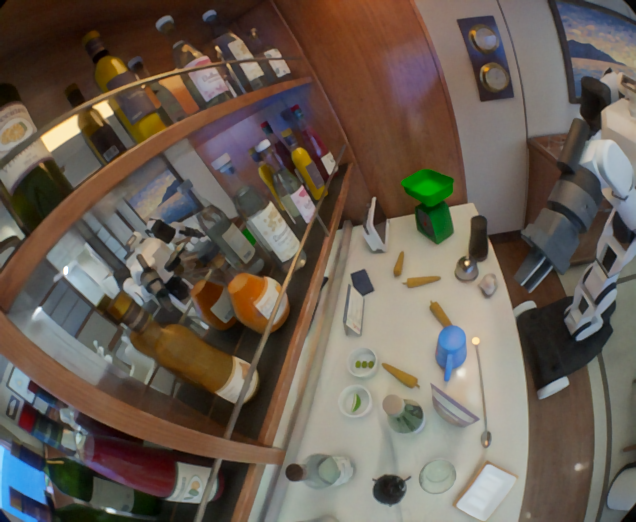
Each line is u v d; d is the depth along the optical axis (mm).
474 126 1088
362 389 559
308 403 601
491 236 1607
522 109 872
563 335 793
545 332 866
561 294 1047
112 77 177
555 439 545
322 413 579
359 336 715
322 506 372
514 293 1289
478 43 680
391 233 989
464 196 887
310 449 509
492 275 569
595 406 474
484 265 655
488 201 1412
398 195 986
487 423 360
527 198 1264
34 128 98
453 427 398
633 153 155
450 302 638
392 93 677
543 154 865
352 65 636
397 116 736
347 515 334
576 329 670
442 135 733
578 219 193
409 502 309
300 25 552
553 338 827
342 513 342
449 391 467
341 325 778
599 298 479
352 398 572
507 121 972
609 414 362
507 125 990
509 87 811
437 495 294
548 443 559
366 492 368
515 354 429
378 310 751
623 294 659
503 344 466
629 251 294
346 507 352
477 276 636
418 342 605
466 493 245
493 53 710
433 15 689
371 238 898
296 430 530
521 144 1028
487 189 1351
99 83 174
